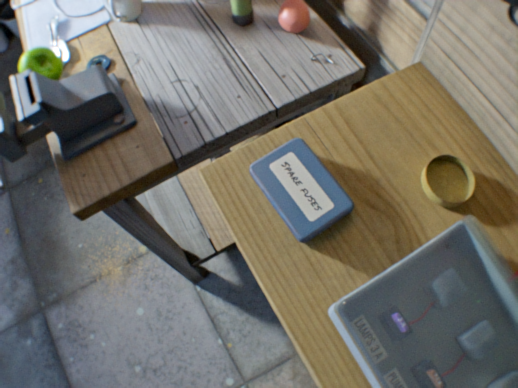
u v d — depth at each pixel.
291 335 0.372
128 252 1.418
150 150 0.595
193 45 0.678
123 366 1.259
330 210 0.395
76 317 1.327
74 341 1.293
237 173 0.441
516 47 0.339
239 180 0.437
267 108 0.618
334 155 0.445
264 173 0.414
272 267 0.398
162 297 1.351
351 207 0.396
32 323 1.319
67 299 1.354
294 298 0.385
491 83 0.398
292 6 0.629
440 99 0.473
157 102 0.631
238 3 0.640
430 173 0.431
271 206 0.424
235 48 0.672
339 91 0.715
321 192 0.403
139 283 1.372
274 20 0.696
